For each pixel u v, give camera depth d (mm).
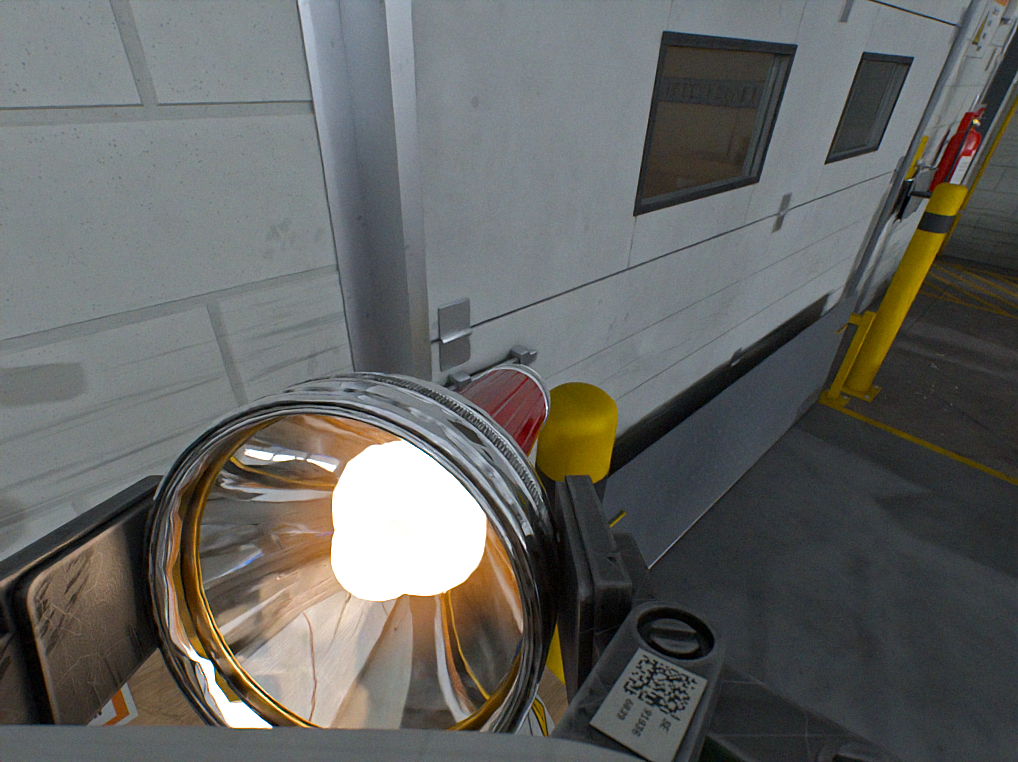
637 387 1355
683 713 51
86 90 461
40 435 546
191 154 535
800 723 56
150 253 547
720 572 1692
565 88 751
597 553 76
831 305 2522
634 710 52
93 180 490
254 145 572
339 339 753
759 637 1502
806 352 2056
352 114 626
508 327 889
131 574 92
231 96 538
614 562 74
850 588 1652
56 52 439
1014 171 4253
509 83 680
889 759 50
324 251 680
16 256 476
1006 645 1503
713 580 1665
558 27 697
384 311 747
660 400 1508
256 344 669
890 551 1784
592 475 721
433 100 615
